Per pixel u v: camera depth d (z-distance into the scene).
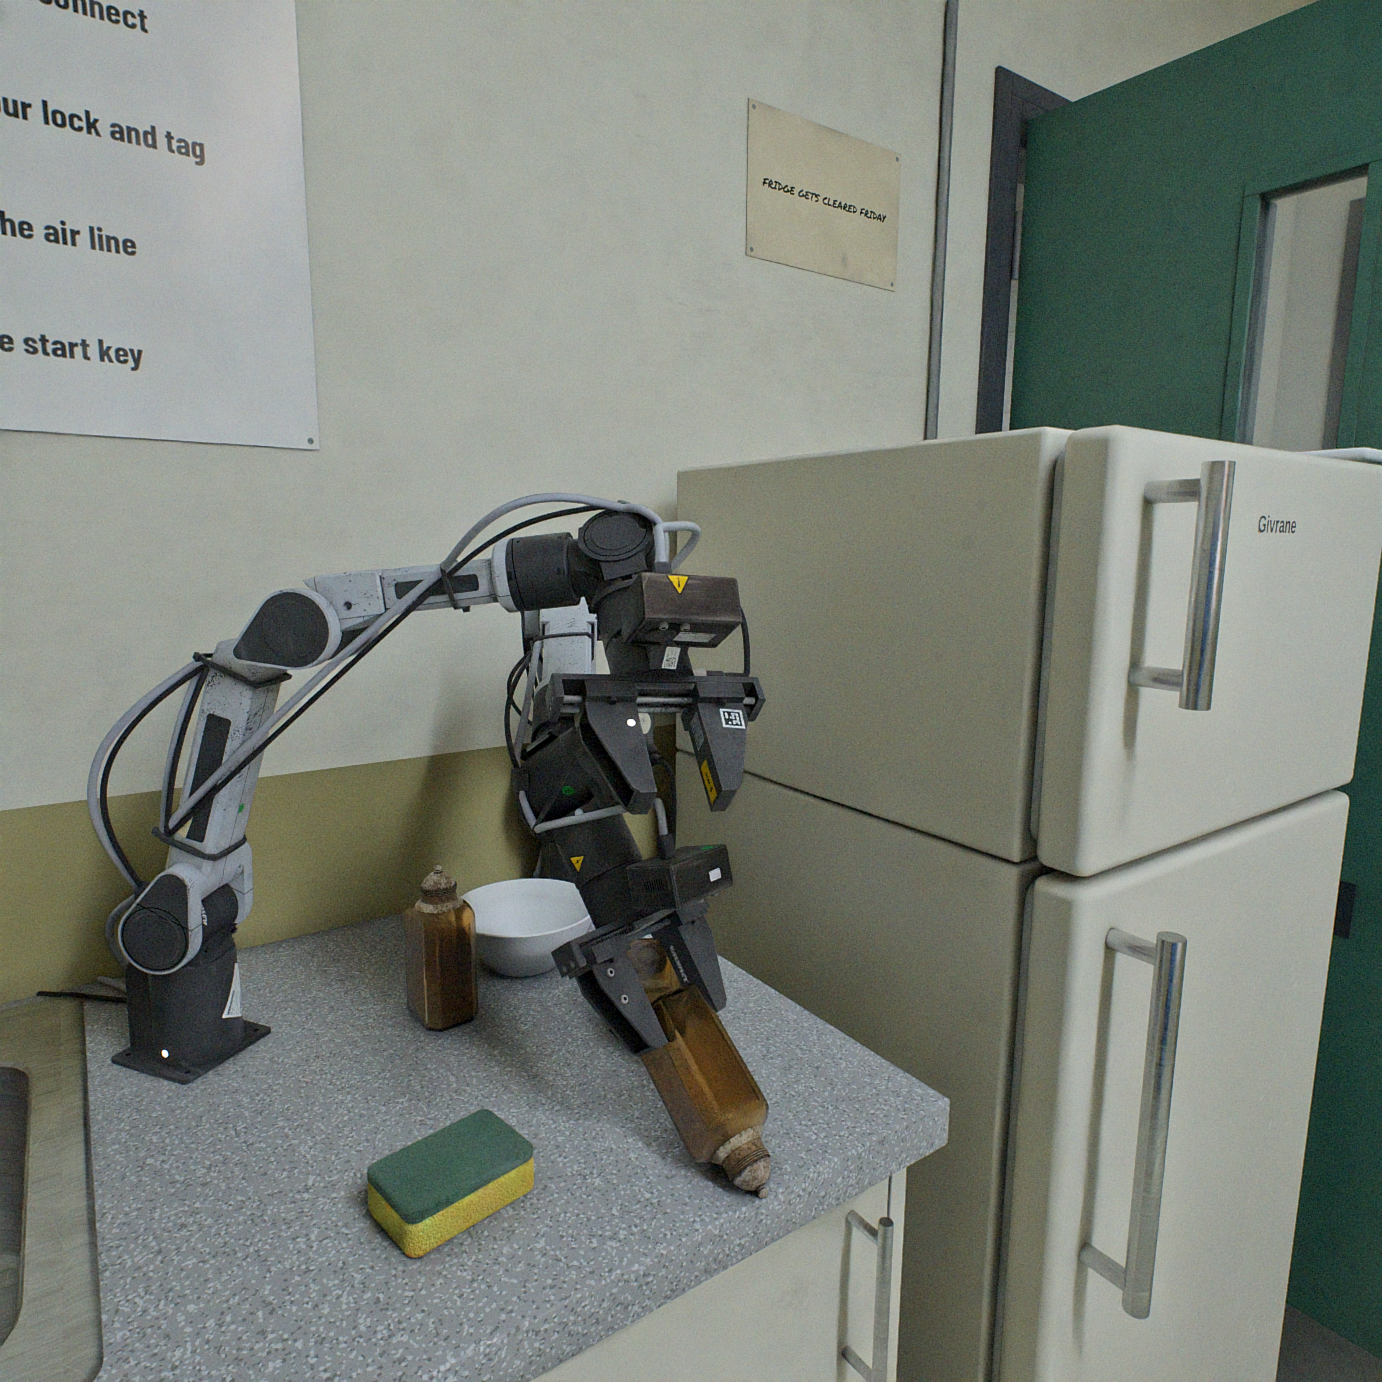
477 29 0.996
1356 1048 1.248
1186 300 1.337
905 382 1.452
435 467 1.034
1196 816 0.821
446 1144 0.618
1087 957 0.742
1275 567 0.846
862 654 0.908
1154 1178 0.738
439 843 1.098
